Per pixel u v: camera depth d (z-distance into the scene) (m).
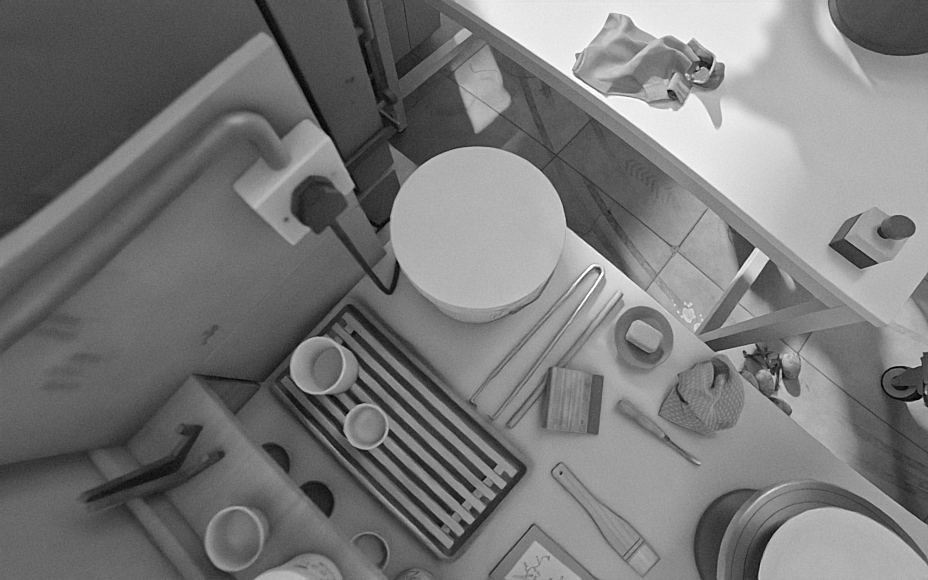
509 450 0.595
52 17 0.258
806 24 0.793
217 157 0.267
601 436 0.619
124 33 0.288
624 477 0.603
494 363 0.648
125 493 0.353
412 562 0.578
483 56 1.762
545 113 1.684
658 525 0.585
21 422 0.313
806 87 0.756
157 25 0.300
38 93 0.276
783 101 0.748
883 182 0.704
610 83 0.748
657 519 0.587
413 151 1.645
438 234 0.490
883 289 0.655
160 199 0.252
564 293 0.673
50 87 0.278
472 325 0.662
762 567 0.435
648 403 0.629
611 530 0.579
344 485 0.605
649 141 0.738
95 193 0.240
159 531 0.395
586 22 0.797
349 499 0.600
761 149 0.722
